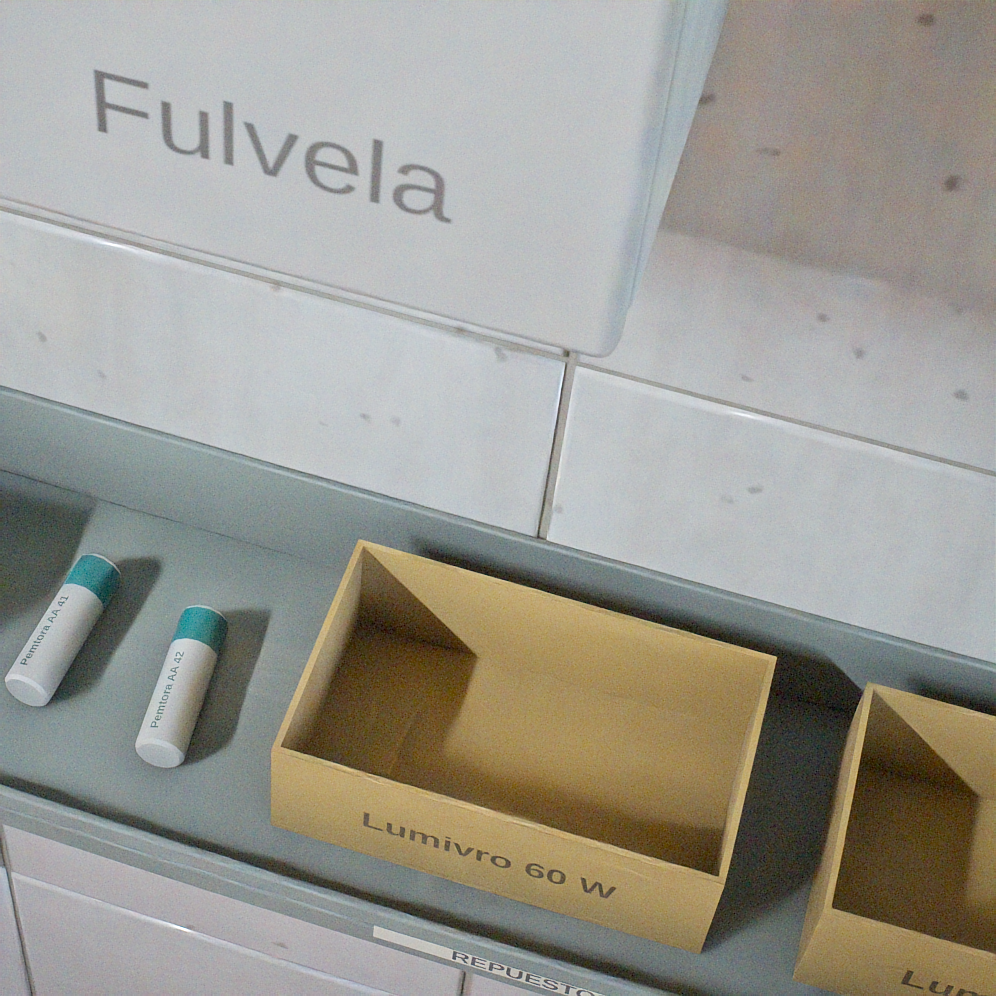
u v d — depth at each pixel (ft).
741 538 1.863
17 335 1.970
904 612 1.869
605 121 1.090
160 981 2.914
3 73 1.198
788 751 1.948
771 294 1.647
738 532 1.859
